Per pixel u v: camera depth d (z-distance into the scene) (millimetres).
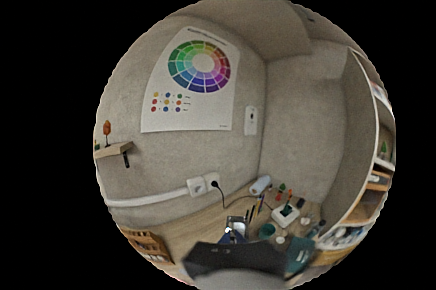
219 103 365
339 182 273
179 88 211
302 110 493
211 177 363
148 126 159
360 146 140
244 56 387
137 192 114
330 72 256
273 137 676
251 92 524
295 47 291
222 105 380
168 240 100
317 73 335
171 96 199
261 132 720
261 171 785
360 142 142
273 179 706
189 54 170
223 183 487
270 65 569
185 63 181
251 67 464
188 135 292
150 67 81
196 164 339
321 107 395
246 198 523
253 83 520
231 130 464
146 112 142
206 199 400
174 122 235
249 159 656
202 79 266
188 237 173
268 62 572
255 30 212
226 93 379
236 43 300
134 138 121
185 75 206
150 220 120
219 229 270
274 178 698
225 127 421
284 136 613
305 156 516
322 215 282
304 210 367
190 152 310
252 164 706
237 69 385
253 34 255
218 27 151
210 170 402
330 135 381
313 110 439
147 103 135
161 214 185
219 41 223
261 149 765
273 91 614
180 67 175
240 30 217
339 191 235
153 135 183
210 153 389
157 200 179
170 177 247
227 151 470
